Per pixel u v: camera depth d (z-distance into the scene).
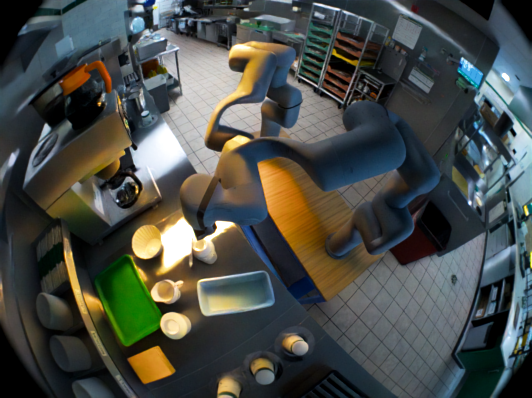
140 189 0.751
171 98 2.820
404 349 1.234
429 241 1.325
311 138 2.572
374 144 0.259
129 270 0.651
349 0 2.011
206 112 2.646
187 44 4.792
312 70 3.034
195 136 2.355
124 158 0.918
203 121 2.528
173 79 2.782
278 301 0.692
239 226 1.805
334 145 0.281
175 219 0.813
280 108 0.777
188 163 0.983
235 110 2.726
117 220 0.714
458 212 1.289
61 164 0.345
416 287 1.615
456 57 1.333
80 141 0.368
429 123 2.410
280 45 0.512
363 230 0.561
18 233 0.207
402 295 1.567
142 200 0.787
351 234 0.637
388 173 2.444
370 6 1.846
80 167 0.417
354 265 0.777
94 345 0.213
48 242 0.303
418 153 0.295
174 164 0.970
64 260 0.309
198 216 0.294
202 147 2.265
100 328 0.428
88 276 0.573
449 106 1.929
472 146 1.920
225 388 0.417
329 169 0.281
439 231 1.478
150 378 0.392
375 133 0.262
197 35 4.910
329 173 0.283
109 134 0.443
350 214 0.911
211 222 0.371
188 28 5.238
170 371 0.437
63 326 0.192
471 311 1.335
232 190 0.324
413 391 0.892
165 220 0.803
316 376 0.497
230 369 0.519
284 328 0.635
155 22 6.960
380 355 1.224
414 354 1.182
